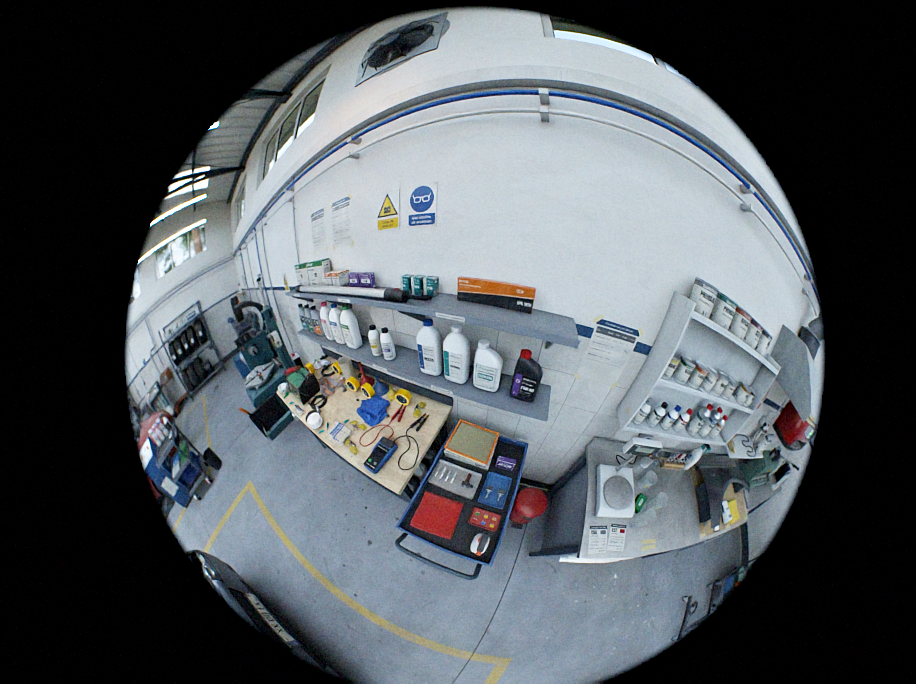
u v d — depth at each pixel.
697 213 0.271
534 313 0.714
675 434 0.632
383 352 0.995
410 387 1.307
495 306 0.741
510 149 0.443
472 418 1.276
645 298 0.555
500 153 0.462
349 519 1.129
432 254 0.780
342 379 1.338
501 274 0.733
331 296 0.842
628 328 0.640
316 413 0.993
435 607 0.621
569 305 0.699
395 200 0.674
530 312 0.704
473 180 0.554
